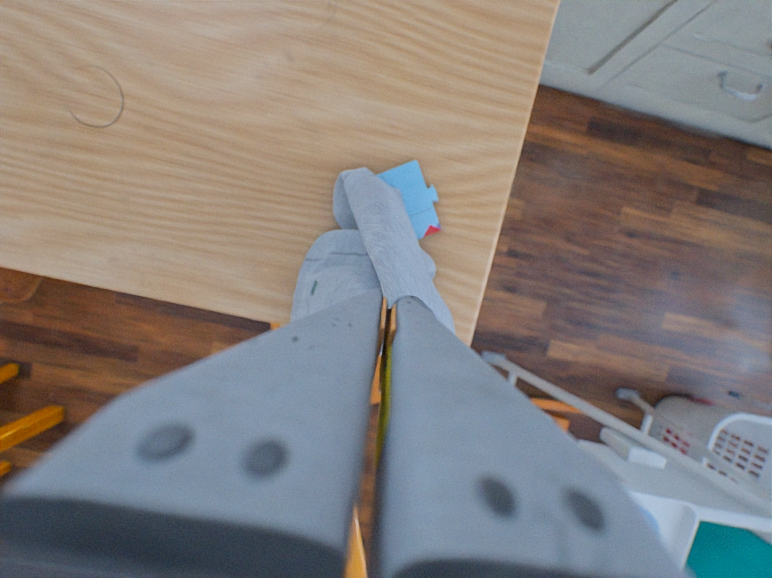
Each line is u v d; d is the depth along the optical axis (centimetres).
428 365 5.7
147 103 28.7
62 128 28.6
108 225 29.8
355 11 28.6
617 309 128.2
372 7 28.6
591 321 128.3
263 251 30.8
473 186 31.0
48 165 28.9
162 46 28.2
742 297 130.3
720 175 123.6
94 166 29.1
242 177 29.9
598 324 128.6
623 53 86.9
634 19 77.0
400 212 19.3
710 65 84.3
